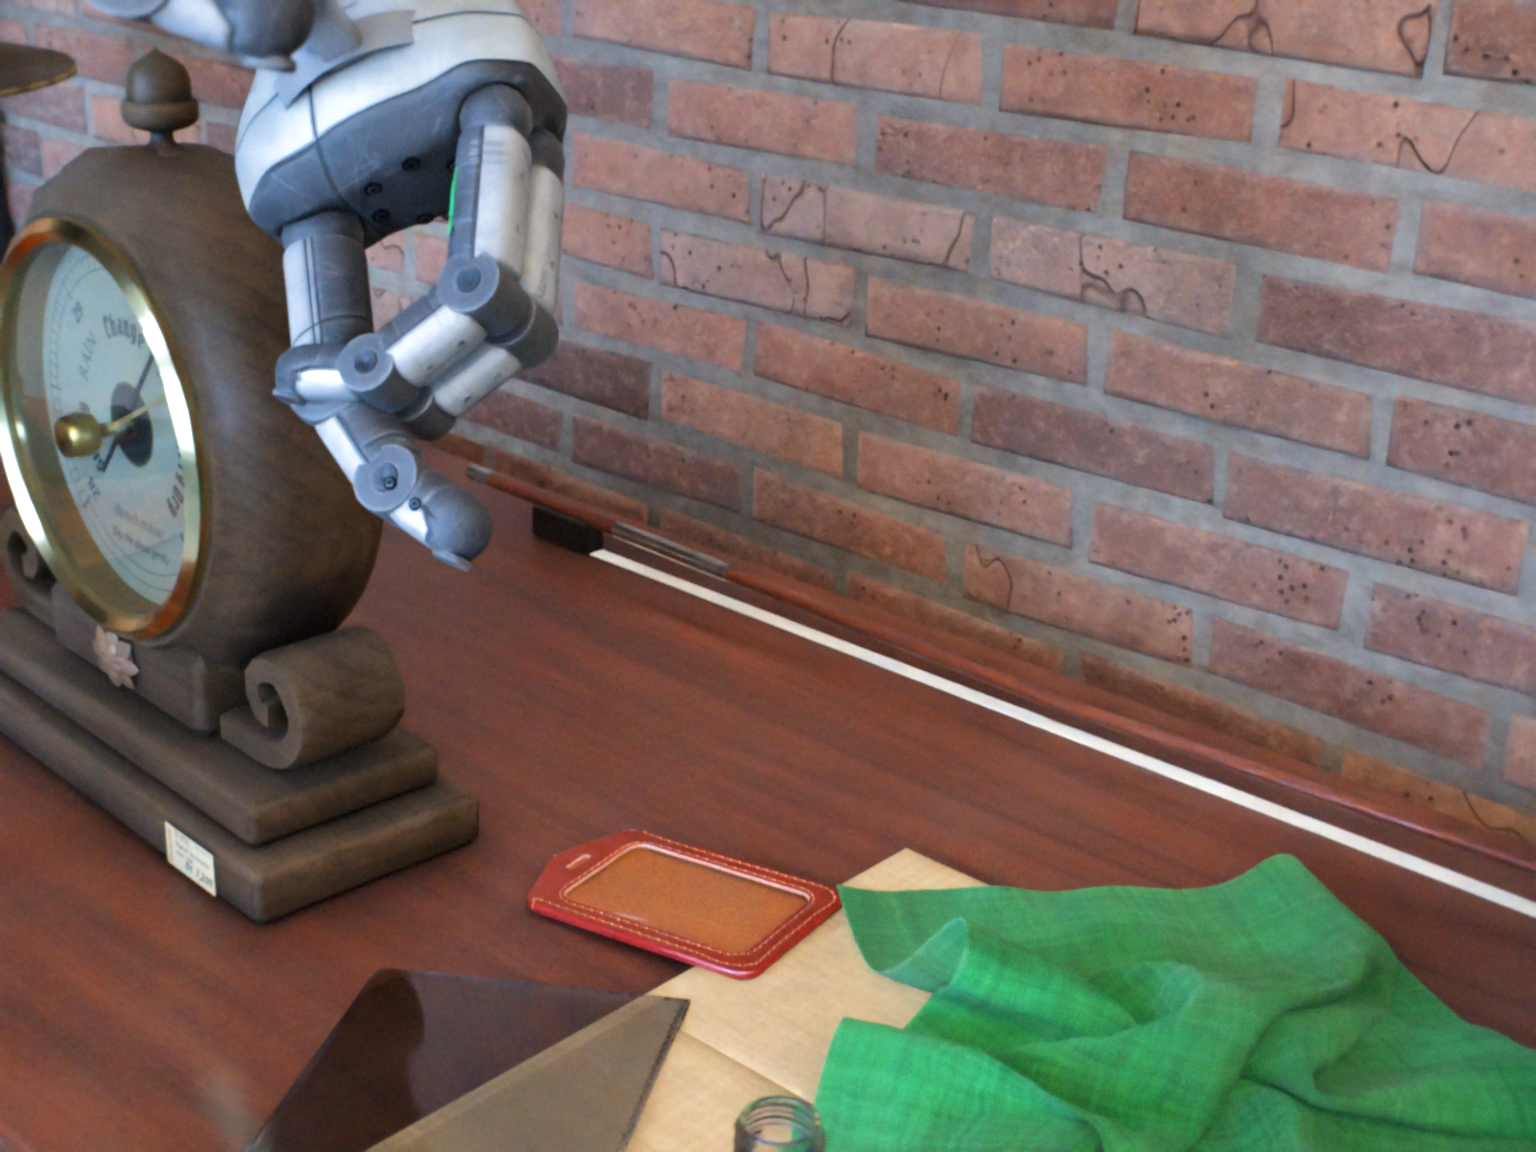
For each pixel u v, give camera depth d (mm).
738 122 1157
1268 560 999
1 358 819
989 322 1074
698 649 980
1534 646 919
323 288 555
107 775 802
